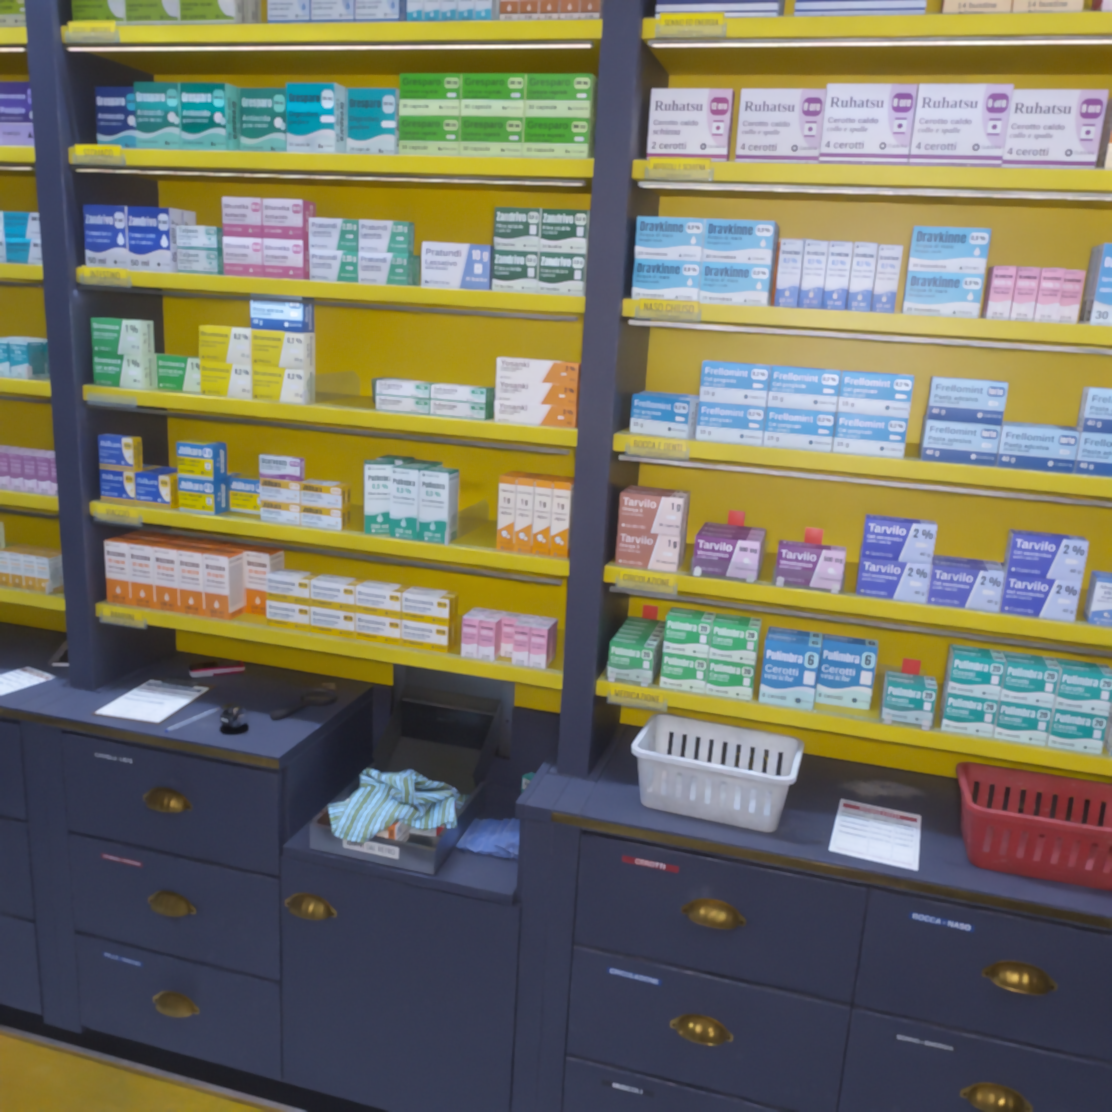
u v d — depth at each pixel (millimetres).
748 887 1805
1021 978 1684
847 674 1888
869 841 1814
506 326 2137
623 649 1947
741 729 1973
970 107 1590
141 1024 2284
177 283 2015
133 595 2234
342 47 1812
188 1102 911
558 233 1808
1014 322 1624
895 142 1629
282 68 2078
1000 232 1847
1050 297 1618
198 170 1934
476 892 1958
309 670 2460
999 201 1760
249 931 2139
